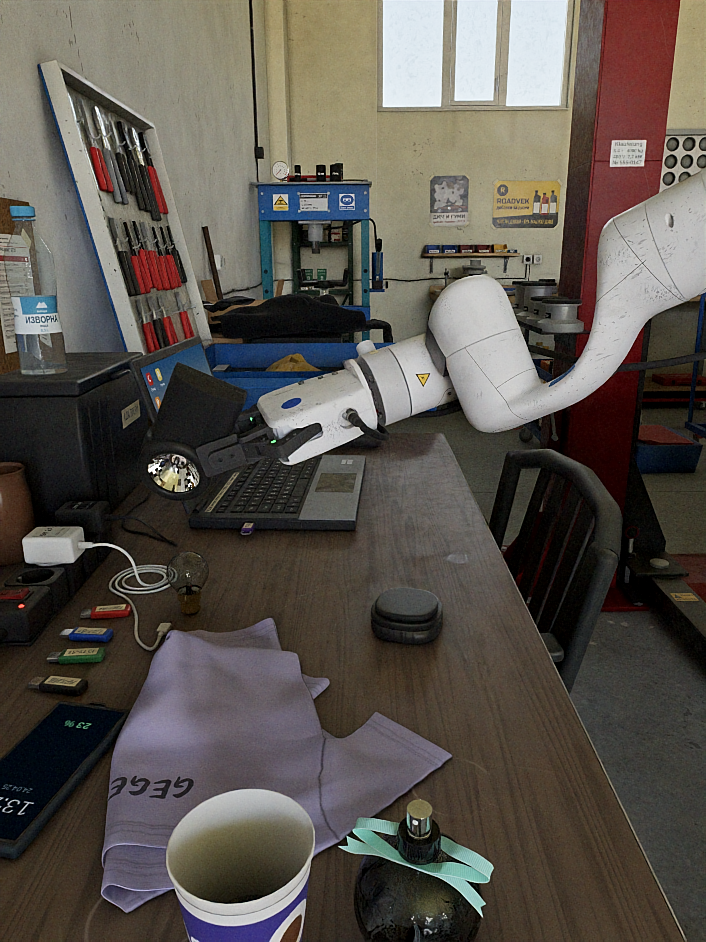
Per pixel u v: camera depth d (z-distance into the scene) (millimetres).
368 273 4364
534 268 5707
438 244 5656
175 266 2121
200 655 640
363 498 1161
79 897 436
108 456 1080
